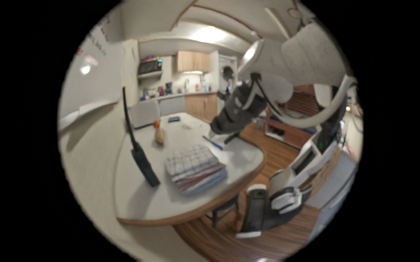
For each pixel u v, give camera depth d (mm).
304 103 1376
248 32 785
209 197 194
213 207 172
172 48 1372
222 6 242
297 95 1510
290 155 1205
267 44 73
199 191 212
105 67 111
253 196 592
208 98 2059
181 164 247
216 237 322
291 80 80
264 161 286
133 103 1006
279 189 265
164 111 1611
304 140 1106
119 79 365
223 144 425
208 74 2265
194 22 578
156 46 1053
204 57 1970
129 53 443
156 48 1137
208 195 200
